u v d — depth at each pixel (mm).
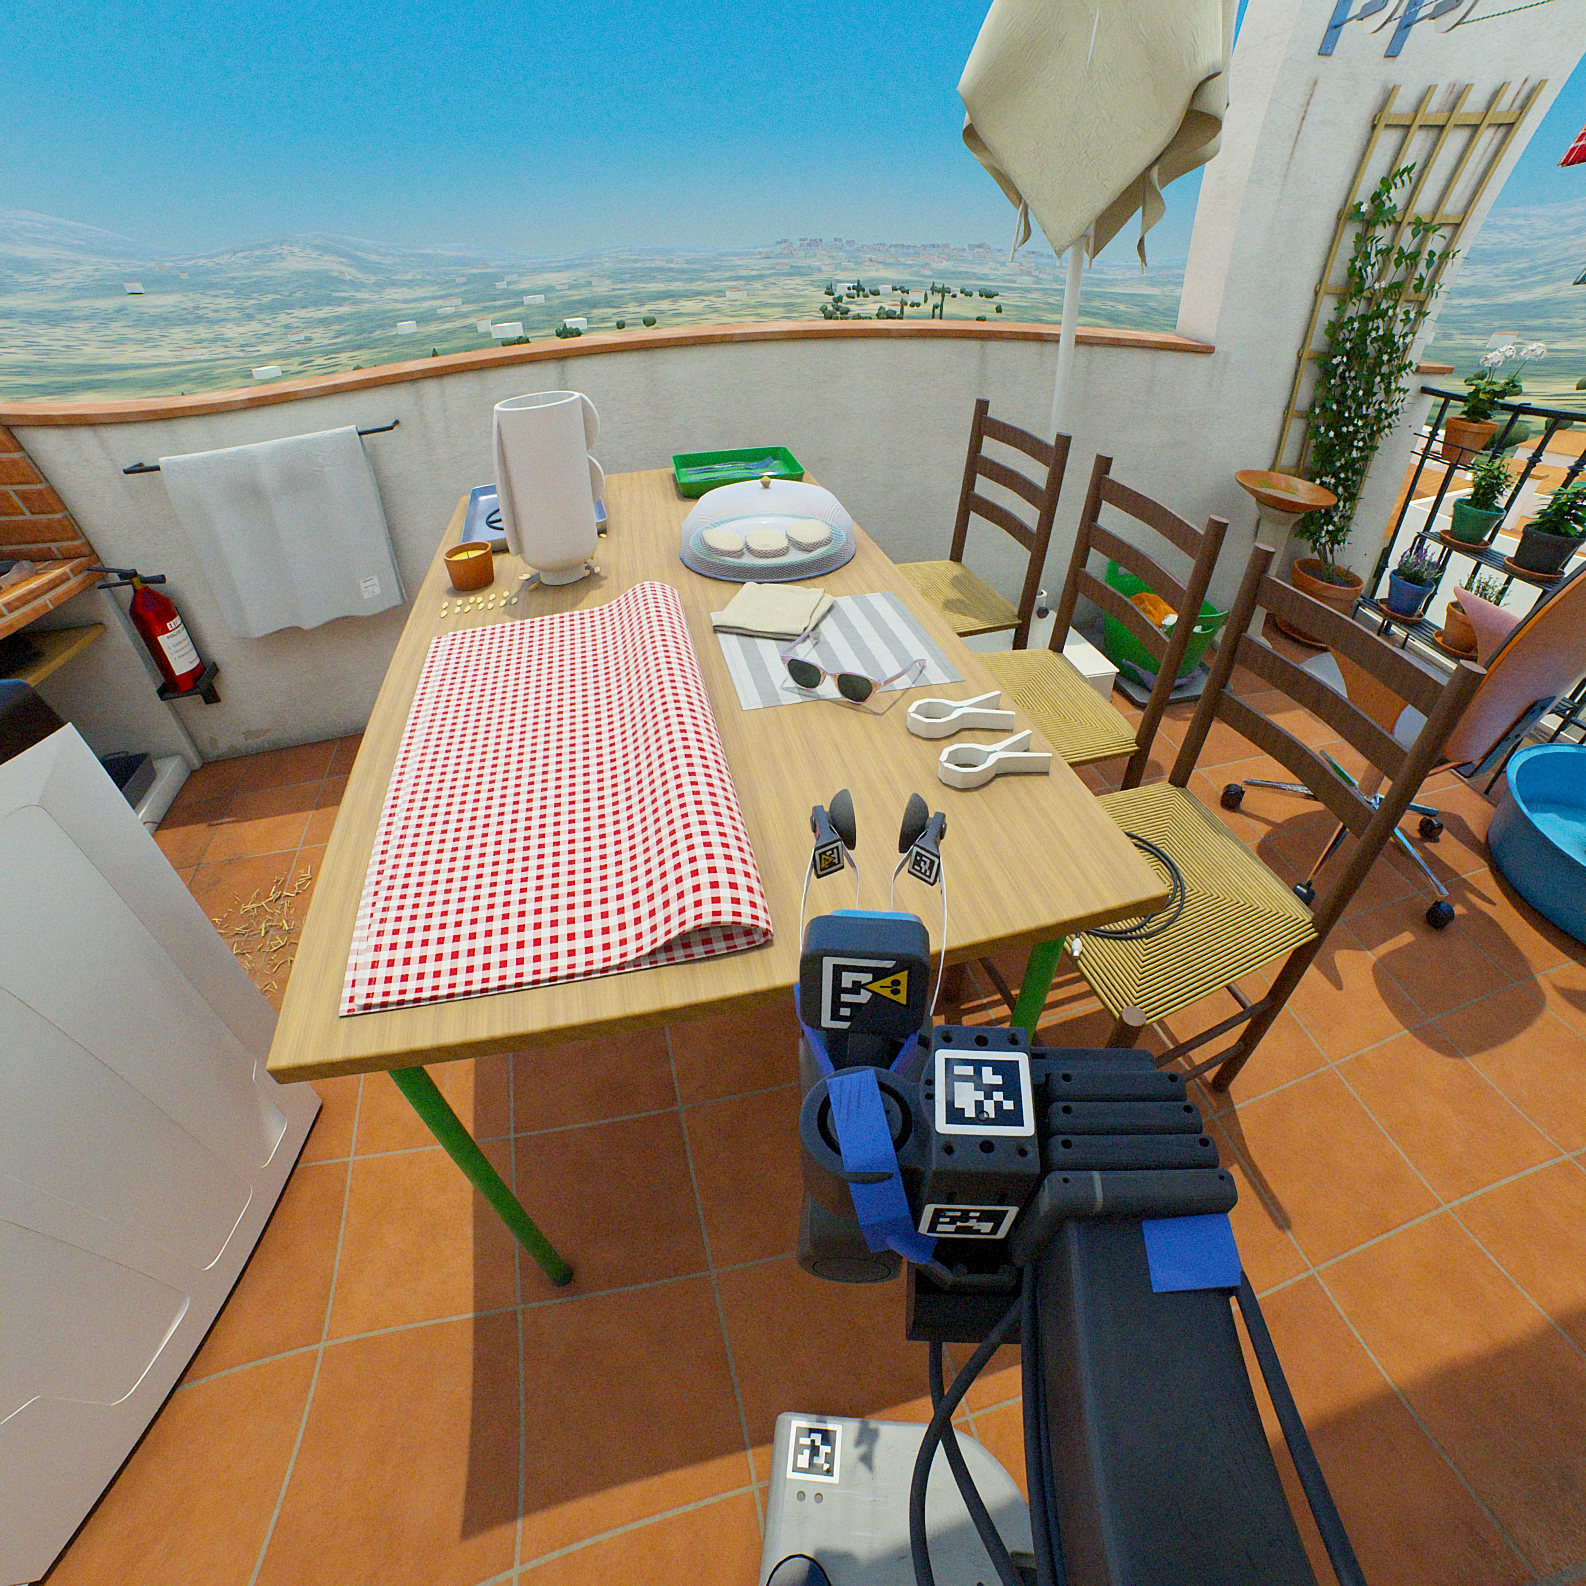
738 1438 878
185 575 1764
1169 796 1262
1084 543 1504
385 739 886
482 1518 805
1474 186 2025
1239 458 2427
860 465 2144
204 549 1679
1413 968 1484
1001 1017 1443
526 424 1038
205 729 2030
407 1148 1194
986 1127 221
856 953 308
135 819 860
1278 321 2140
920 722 877
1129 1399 163
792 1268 1071
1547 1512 831
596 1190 1162
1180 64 1221
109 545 1664
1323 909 1005
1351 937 1564
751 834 756
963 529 1990
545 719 898
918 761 849
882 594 1185
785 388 1957
